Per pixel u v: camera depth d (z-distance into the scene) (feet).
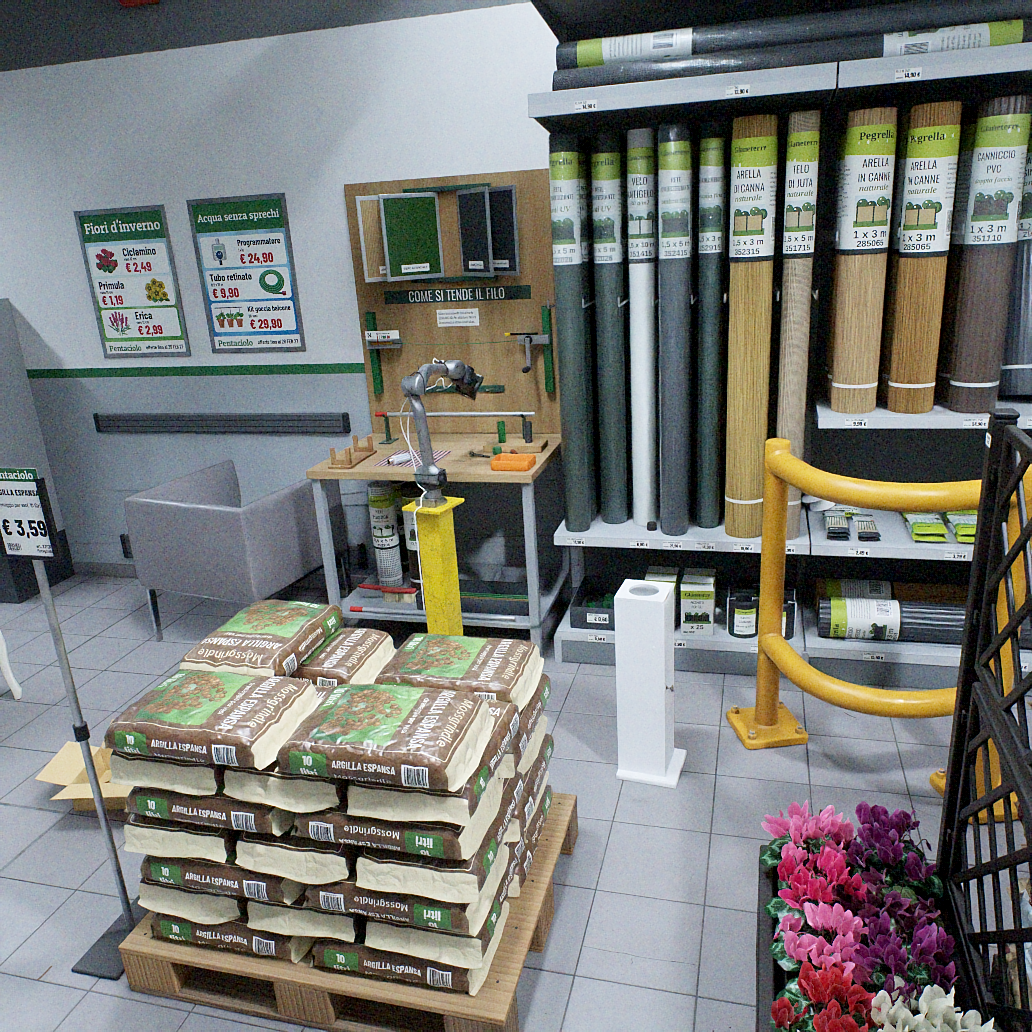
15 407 15.122
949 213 9.311
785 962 5.434
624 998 6.837
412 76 12.003
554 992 6.928
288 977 6.636
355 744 5.923
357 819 6.130
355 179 12.682
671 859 8.284
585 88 9.446
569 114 10.243
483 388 13.122
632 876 8.100
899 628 10.858
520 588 12.697
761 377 10.330
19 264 14.643
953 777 6.108
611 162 10.300
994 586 5.355
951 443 11.632
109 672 12.646
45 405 15.467
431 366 10.176
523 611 12.077
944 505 7.650
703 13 10.740
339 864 6.278
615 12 10.689
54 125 13.639
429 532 10.606
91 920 7.970
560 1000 6.853
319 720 6.221
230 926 6.823
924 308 9.588
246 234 13.393
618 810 9.019
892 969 5.125
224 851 6.549
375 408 13.729
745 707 10.754
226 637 7.588
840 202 10.062
